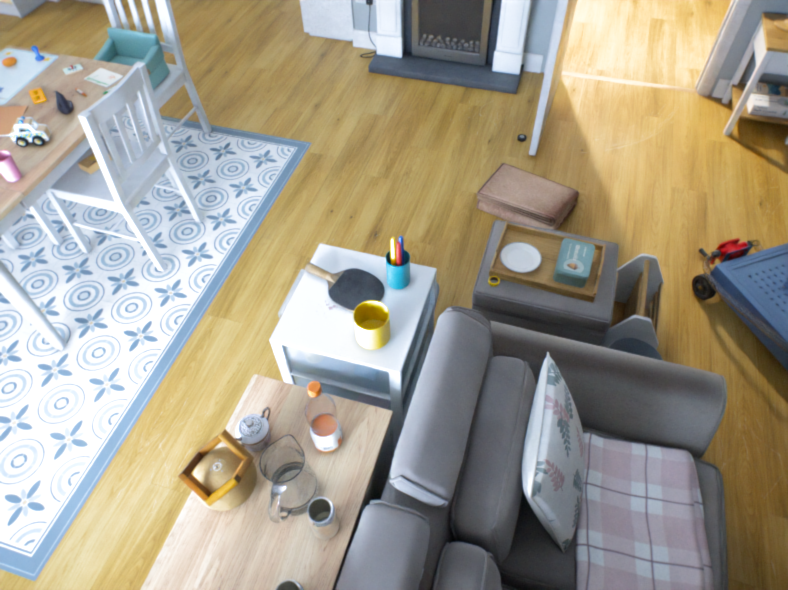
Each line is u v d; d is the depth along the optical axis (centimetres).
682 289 284.4
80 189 268.7
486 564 137.7
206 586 132.8
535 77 400.0
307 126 370.9
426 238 308.7
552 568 165.4
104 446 239.6
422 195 329.3
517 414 160.5
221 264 299.8
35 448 239.7
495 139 359.2
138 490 228.2
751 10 339.3
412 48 406.0
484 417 160.6
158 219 321.0
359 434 154.7
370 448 152.3
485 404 163.2
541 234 247.0
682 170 338.0
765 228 308.3
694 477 178.9
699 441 186.6
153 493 227.4
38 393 255.5
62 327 277.1
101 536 217.9
